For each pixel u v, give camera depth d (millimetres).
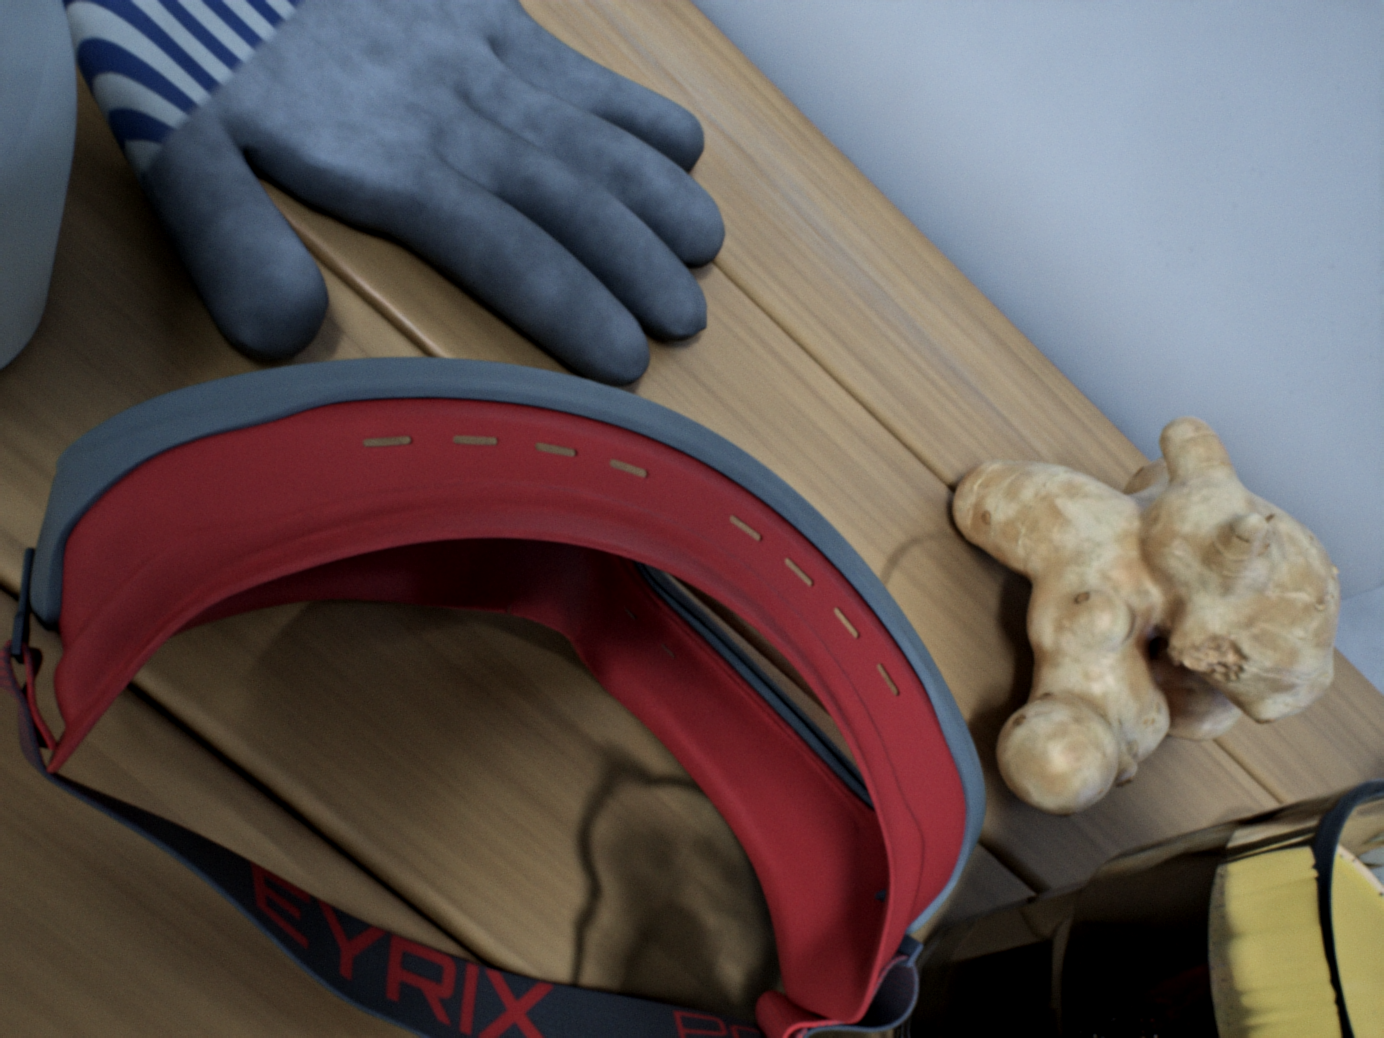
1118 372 414
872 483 316
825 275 348
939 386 357
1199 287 381
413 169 243
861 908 208
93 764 176
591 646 224
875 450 324
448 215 244
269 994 176
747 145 356
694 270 314
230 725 190
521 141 266
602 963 209
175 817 179
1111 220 379
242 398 145
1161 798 327
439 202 243
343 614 210
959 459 345
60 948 163
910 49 371
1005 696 307
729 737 235
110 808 147
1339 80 325
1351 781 392
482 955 199
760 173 353
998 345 389
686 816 233
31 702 140
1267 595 262
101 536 140
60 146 160
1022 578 336
